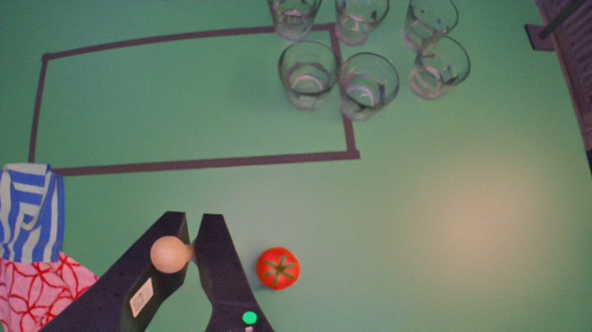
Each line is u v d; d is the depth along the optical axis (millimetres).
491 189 540
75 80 564
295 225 516
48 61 573
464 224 524
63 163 525
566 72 1517
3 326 450
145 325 129
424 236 517
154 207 514
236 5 610
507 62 606
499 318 486
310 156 543
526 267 508
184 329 471
